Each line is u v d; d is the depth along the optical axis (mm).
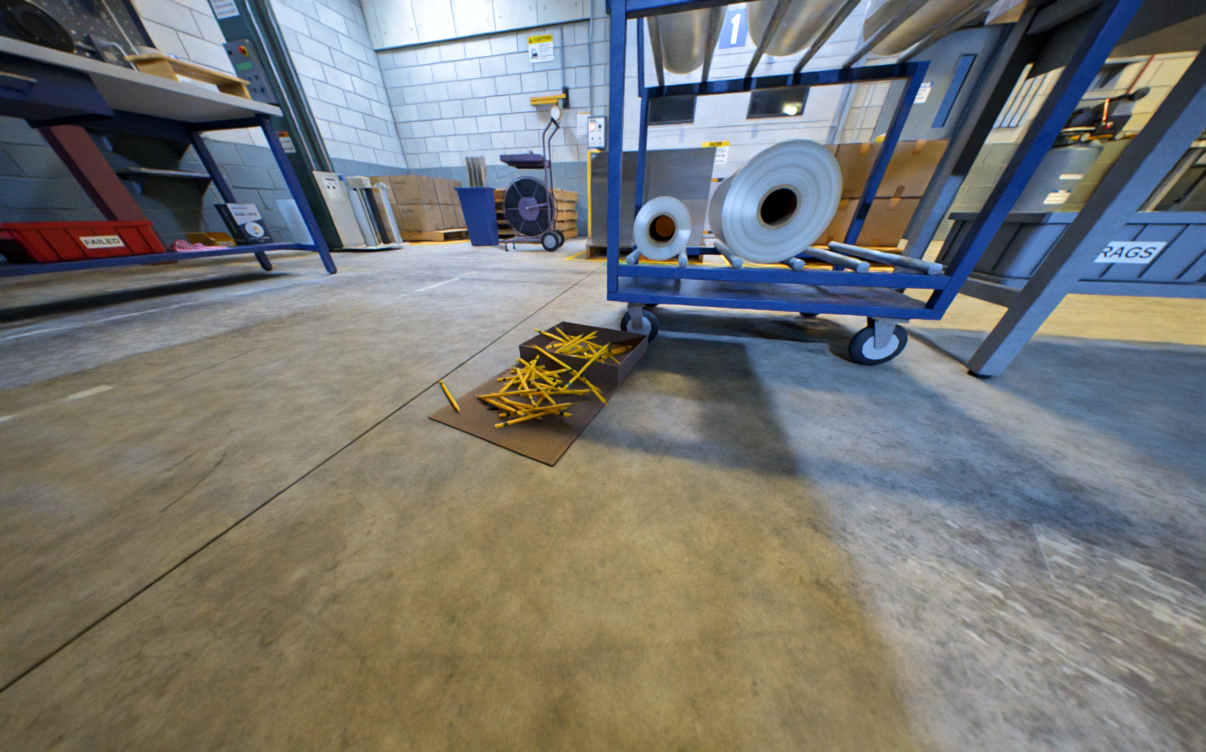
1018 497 448
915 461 513
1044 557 371
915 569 360
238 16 2350
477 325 1137
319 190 2969
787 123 3691
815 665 284
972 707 260
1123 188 545
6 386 754
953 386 728
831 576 353
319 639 304
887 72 855
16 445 562
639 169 1113
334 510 435
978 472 491
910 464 507
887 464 507
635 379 767
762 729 250
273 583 350
